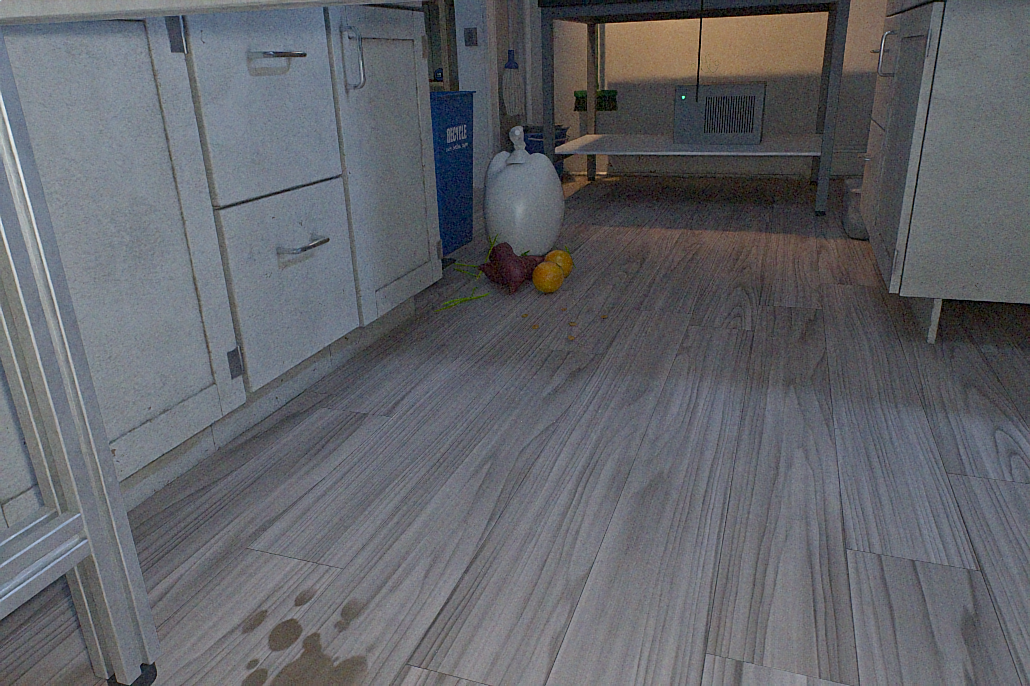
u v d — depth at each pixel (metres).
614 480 1.106
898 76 1.780
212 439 1.219
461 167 2.445
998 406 1.292
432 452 1.204
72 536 0.663
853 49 3.405
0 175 0.574
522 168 2.253
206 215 1.045
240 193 1.106
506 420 1.303
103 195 0.891
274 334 1.211
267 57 1.090
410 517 1.034
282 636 0.825
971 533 0.960
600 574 0.906
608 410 1.327
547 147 3.066
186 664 0.792
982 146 1.422
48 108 0.816
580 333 1.703
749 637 0.801
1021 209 1.436
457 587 0.892
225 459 1.206
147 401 0.981
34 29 0.794
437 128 2.243
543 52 2.940
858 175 3.555
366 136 1.431
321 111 1.279
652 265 2.236
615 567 0.918
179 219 1.006
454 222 2.449
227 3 0.452
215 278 1.073
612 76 3.796
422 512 1.044
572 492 1.079
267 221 1.170
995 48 1.363
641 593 0.872
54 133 0.825
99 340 0.903
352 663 0.784
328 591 0.894
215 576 0.928
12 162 0.587
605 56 3.774
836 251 2.318
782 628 0.812
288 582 0.912
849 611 0.834
